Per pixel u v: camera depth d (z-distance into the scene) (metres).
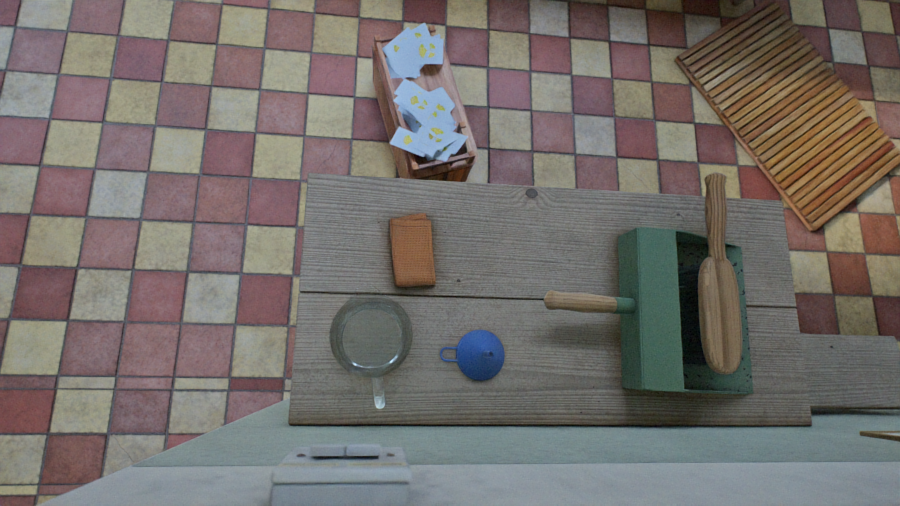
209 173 1.640
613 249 0.830
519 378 0.766
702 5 2.031
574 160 1.816
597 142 1.839
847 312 1.816
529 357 0.774
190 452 0.505
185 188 1.620
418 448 0.550
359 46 1.804
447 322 0.770
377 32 1.825
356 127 1.736
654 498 0.362
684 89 1.935
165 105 1.670
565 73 1.887
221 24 1.756
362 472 0.318
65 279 1.518
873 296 1.847
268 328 1.559
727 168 1.884
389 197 0.802
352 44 1.802
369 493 0.316
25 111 1.610
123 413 1.460
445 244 0.796
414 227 0.779
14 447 1.408
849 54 2.070
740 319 0.751
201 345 1.525
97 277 1.530
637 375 0.738
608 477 0.427
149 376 1.492
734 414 0.795
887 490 0.398
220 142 1.666
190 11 1.752
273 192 1.652
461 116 1.563
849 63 2.063
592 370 0.782
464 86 1.821
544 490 0.380
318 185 0.791
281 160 1.679
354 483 0.318
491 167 1.766
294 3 1.808
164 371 1.497
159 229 1.582
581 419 0.764
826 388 1.043
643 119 1.888
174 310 1.537
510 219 0.819
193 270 1.569
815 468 0.481
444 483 0.396
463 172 1.591
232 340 1.541
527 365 0.771
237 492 0.359
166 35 1.723
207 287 1.563
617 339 0.798
